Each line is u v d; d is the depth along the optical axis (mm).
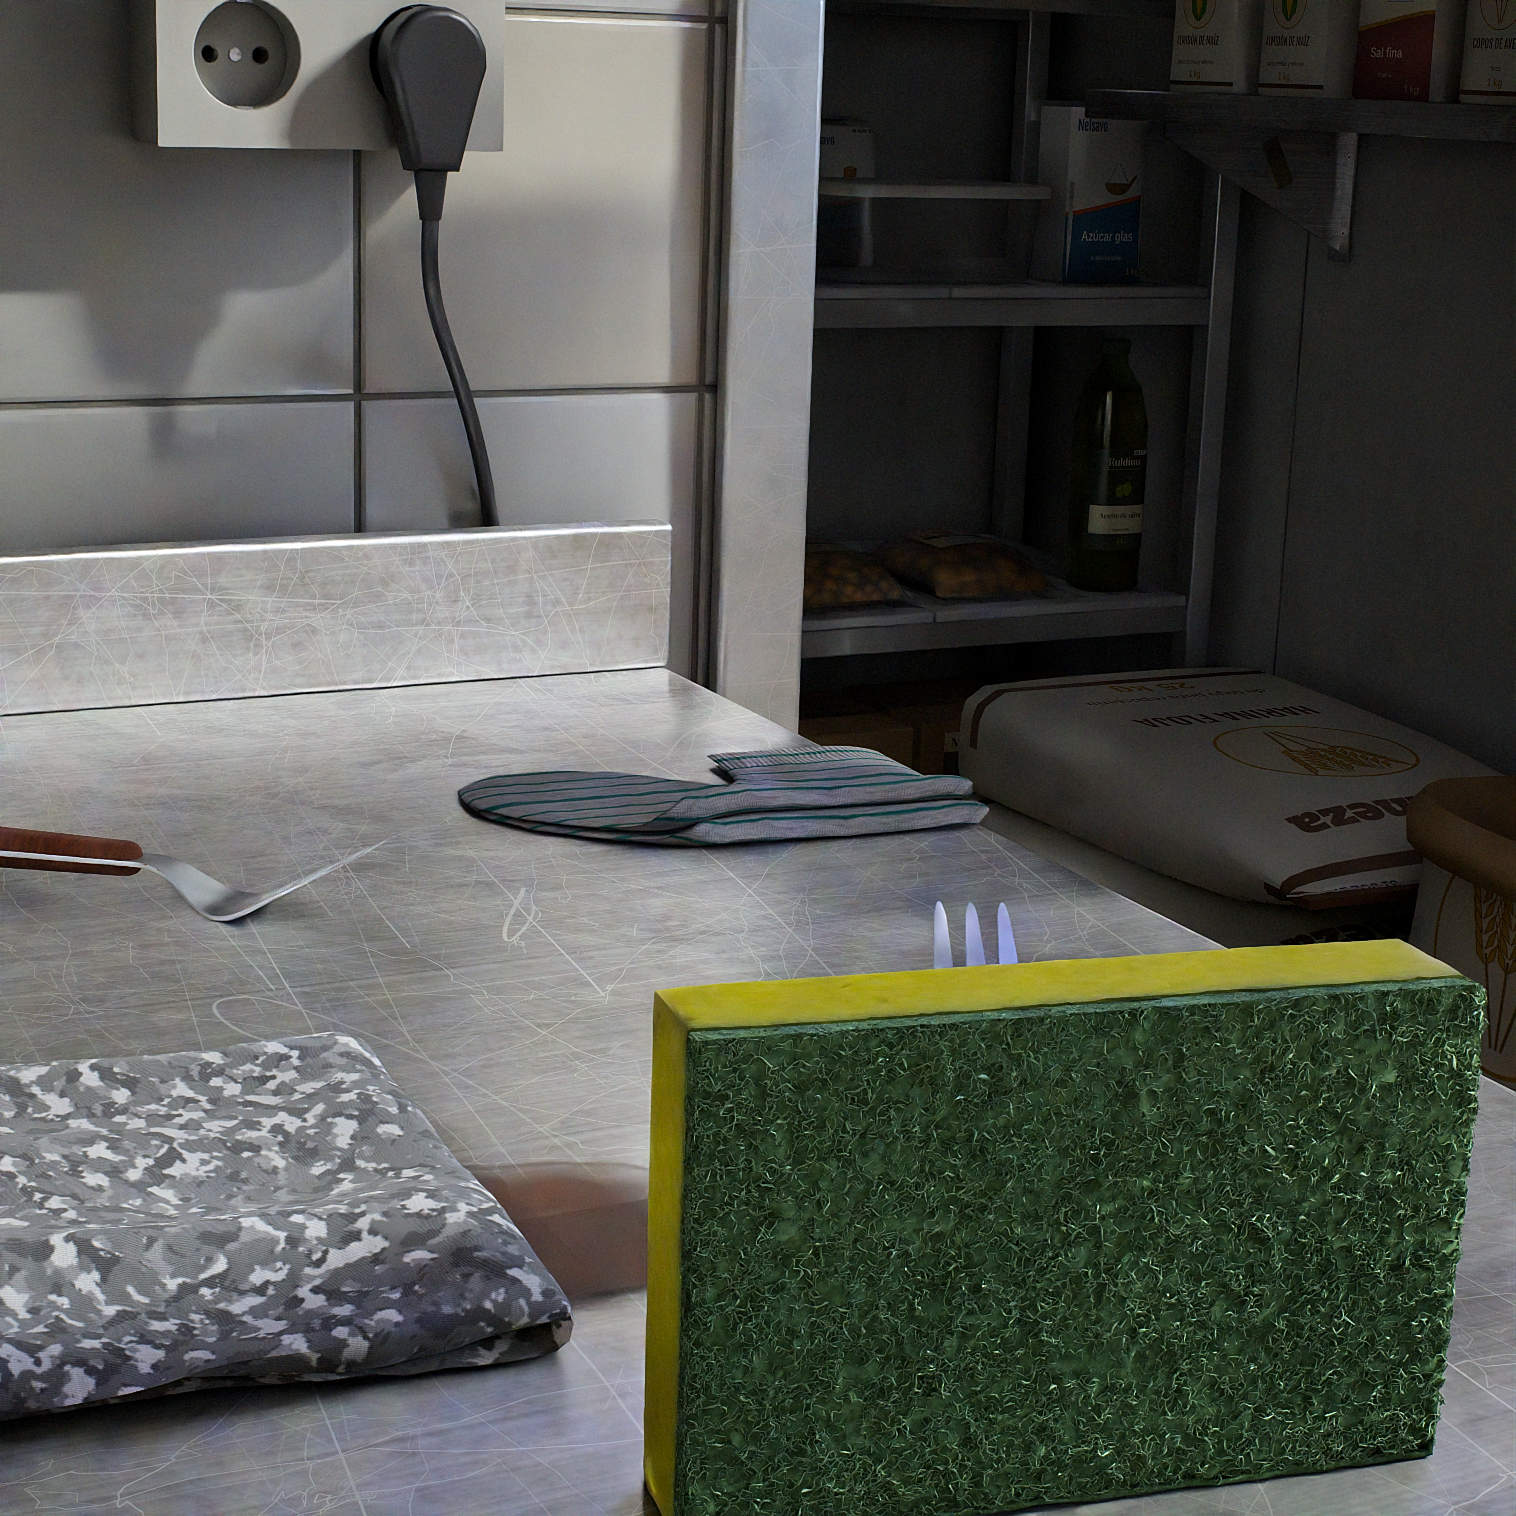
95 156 979
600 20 1055
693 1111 419
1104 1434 456
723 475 1113
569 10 1049
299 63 964
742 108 1075
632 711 1020
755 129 1080
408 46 959
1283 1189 453
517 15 1040
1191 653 3065
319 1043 627
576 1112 625
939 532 3077
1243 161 2762
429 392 1061
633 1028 682
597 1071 651
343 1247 521
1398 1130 456
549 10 1046
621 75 1064
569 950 740
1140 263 3182
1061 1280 445
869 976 448
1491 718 2700
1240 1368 461
